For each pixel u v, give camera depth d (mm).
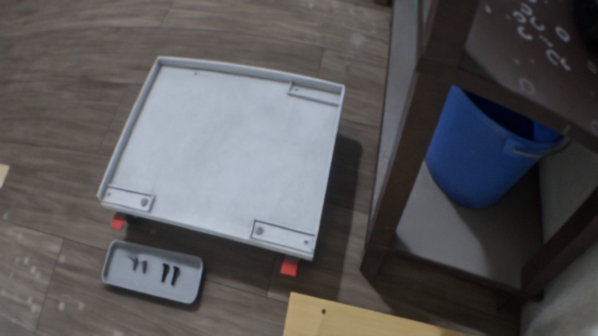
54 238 784
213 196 699
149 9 988
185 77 786
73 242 779
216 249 762
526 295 622
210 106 759
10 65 977
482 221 656
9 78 958
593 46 353
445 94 357
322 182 701
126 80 904
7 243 787
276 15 951
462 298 721
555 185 616
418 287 730
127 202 698
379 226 599
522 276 617
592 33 335
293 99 757
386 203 545
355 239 761
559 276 572
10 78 957
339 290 733
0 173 848
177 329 720
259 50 912
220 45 923
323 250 756
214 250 762
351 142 824
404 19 809
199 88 775
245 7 966
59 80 928
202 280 746
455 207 664
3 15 1084
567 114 314
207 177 711
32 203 814
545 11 365
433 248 643
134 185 713
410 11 819
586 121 312
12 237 791
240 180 706
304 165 712
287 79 764
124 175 720
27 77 948
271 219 683
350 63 893
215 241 767
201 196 700
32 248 780
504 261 633
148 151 734
